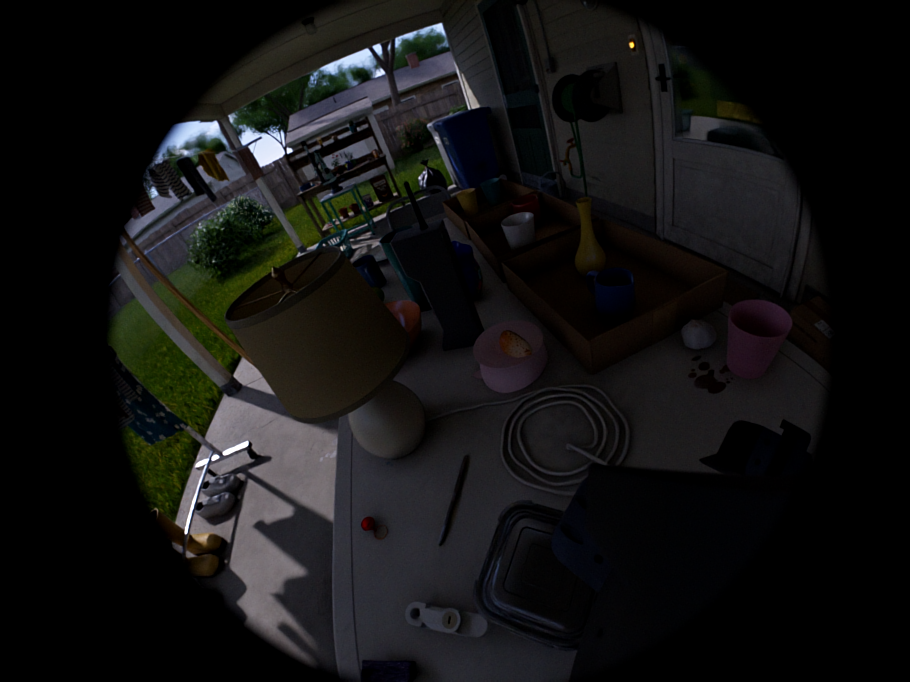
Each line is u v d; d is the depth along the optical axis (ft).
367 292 1.223
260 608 3.374
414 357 2.283
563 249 2.526
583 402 1.567
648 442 1.308
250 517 4.557
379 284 3.377
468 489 1.410
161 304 6.121
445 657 0.939
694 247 6.000
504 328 1.915
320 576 3.580
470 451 1.557
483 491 1.382
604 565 0.420
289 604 3.370
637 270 2.207
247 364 8.623
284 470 5.126
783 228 3.995
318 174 12.828
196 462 6.001
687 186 5.526
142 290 5.667
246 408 6.931
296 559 3.832
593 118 6.246
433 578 1.162
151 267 5.589
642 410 1.429
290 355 1.035
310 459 5.147
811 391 1.173
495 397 1.767
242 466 5.502
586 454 1.316
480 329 2.157
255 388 7.472
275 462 5.334
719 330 1.612
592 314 2.007
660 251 2.022
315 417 1.177
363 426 1.479
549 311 1.869
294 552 3.919
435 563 1.205
